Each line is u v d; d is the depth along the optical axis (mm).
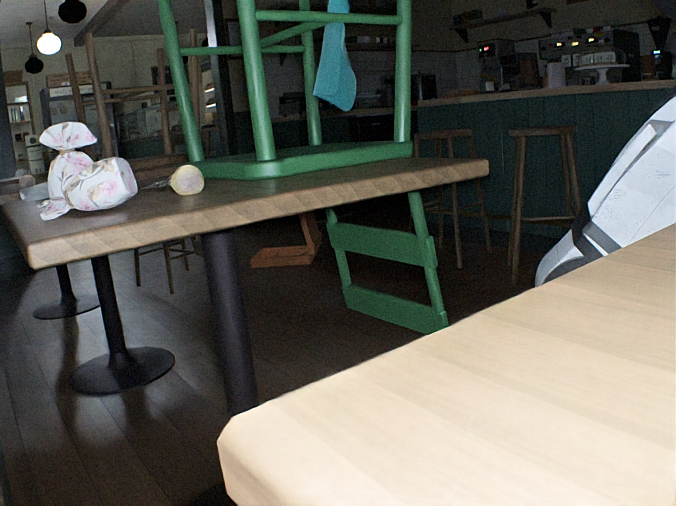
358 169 910
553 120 2884
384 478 123
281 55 4917
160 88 1822
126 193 670
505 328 202
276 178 897
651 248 284
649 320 192
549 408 144
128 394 1856
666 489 105
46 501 1273
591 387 152
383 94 5363
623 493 106
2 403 1833
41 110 9339
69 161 785
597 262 270
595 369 162
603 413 138
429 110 3602
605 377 156
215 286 1004
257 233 4587
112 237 569
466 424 142
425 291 2667
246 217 659
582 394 149
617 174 775
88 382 1934
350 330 2268
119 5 7125
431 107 3582
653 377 152
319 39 4948
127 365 2025
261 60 870
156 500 1271
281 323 2427
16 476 1383
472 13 5801
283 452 138
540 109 2934
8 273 3818
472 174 883
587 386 153
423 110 3646
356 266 3248
